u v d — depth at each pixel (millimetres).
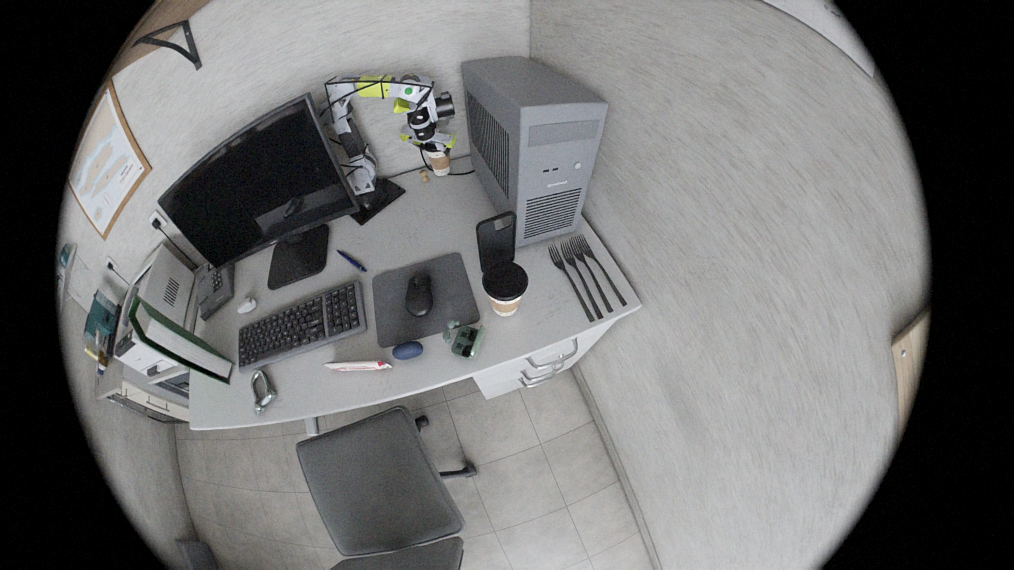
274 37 318
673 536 496
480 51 590
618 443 880
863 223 74
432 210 740
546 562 699
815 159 122
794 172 161
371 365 473
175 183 281
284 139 381
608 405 909
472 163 805
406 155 809
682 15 187
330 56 448
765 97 154
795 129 134
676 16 198
